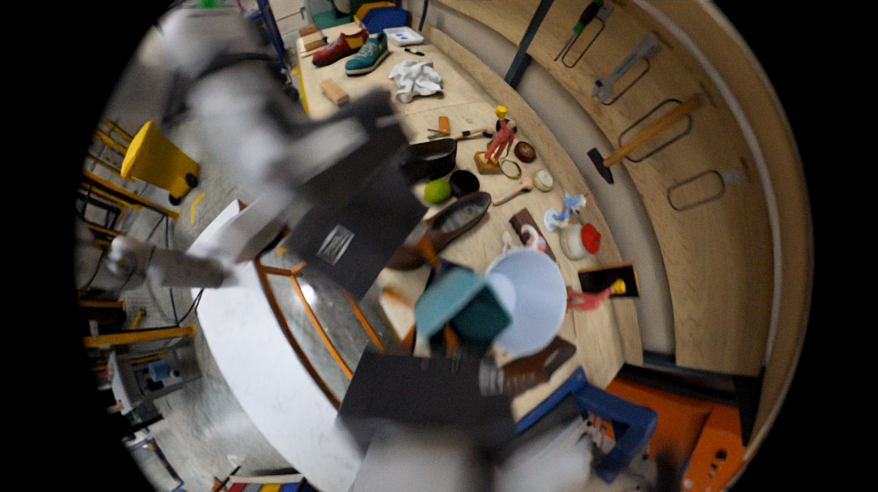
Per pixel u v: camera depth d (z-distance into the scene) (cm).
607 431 58.2
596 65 22.1
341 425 6.4
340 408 7.3
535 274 35.6
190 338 77.2
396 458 5.1
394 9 50.0
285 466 76.7
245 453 66.3
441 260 36.2
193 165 91.2
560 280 30.6
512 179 50.2
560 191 53.7
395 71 49.4
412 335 17.1
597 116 30.8
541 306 34.9
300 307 112.0
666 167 21.7
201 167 100.8
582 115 37.2
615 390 50.7
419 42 56.3
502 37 38.2
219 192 105.8
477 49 49.5
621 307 47.7
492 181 49.1
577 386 42.7
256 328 33.8
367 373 10.0
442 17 46.9
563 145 49.0
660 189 25.3
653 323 39.6
